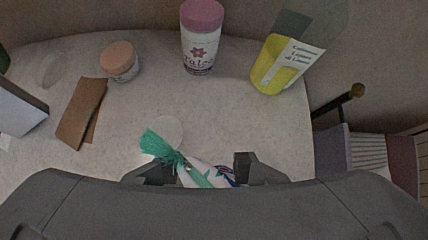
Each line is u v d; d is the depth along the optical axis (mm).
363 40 293
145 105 262
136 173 78
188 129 258
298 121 289
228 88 292
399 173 700
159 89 275
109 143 232
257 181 92
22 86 231
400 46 250
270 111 288
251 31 352
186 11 174
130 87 270
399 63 310
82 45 290
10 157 172
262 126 276
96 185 54
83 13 269
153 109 262
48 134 215
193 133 257
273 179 78
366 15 223
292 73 222
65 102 241
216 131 263
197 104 274
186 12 173
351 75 446
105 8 272
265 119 281
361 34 278
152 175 87
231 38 337
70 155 213
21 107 157
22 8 170
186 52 233
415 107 551
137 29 349
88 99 229
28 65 252
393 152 751
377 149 738
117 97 260
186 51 230
